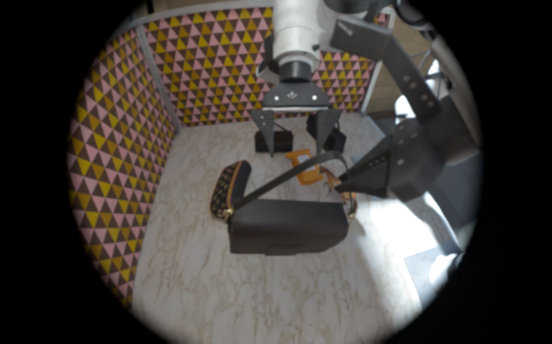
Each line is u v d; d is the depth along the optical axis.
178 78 0.932
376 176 0.179
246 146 1.042
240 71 0.961
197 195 0.823
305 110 0.317
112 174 0.559
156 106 0.902
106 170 0.532
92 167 0.471
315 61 0.310
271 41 0.305
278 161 0.961
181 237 0.691
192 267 0.617
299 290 0.571
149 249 0.653
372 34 0.118
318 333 0.484
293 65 0.295
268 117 0.315
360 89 1.139
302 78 0.297
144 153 0.767
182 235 0.696
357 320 0.501
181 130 1.147
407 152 0.157
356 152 1.002
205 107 1.086
